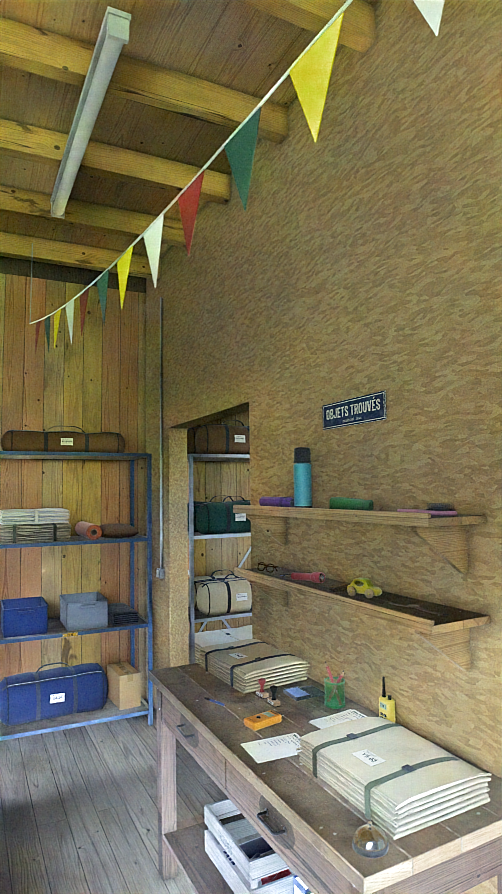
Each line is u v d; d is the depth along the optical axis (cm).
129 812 305.5
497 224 166.0
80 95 269.3
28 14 219.9
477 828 135.2
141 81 246.2
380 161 215.4
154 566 464.1
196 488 514.0
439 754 156.7
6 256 419.1
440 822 138.4
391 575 205.0
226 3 217.7
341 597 192.0
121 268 213.1
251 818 173.8
